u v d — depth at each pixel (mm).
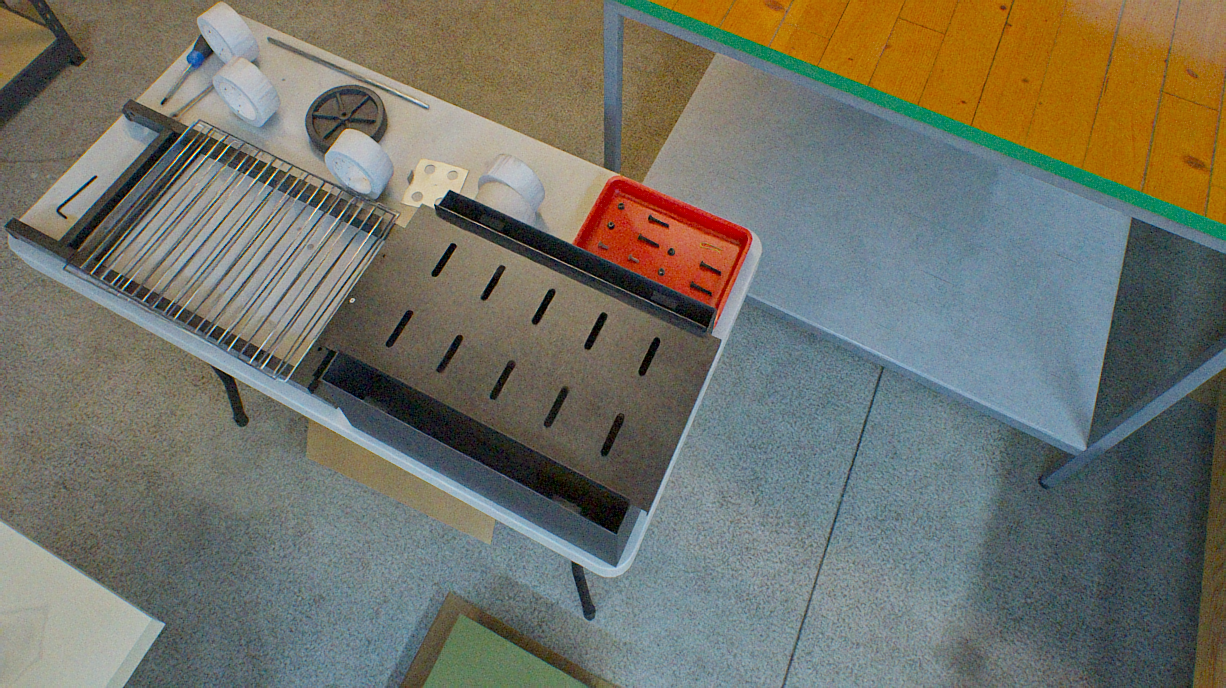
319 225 1283
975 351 1838
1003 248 1975
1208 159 1219
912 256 1959
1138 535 1875
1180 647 1760
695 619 1769
